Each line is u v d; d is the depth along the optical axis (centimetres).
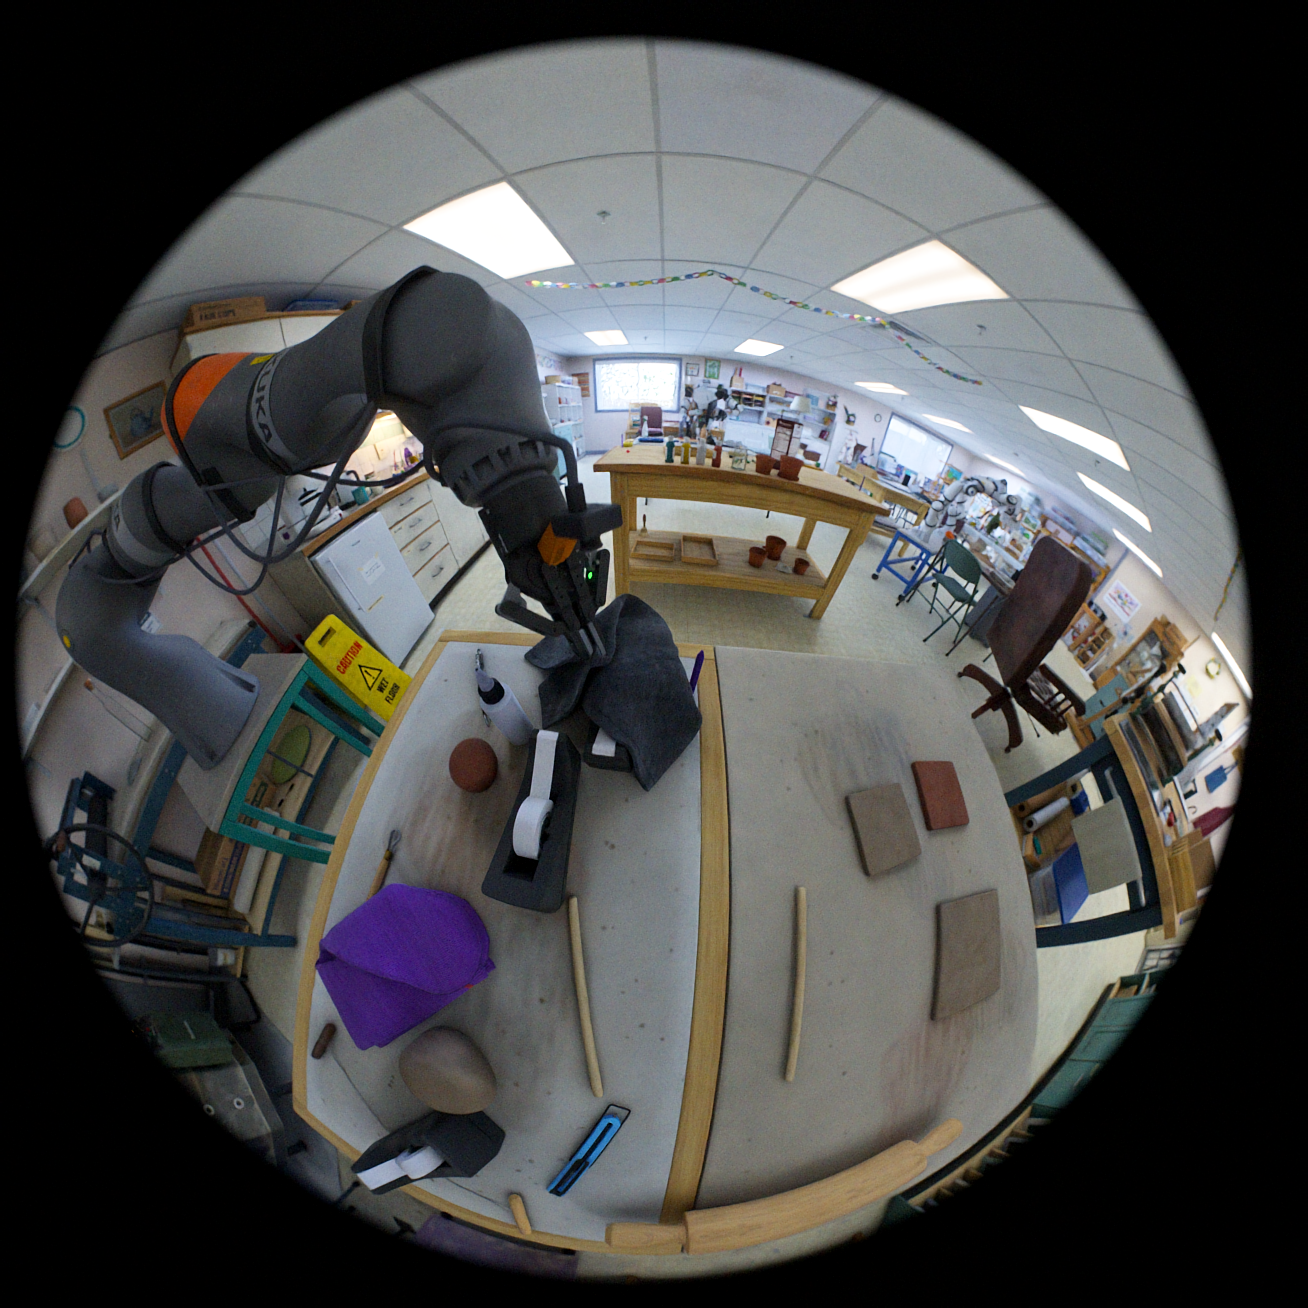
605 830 24.6
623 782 27.8
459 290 6.7
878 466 443.9
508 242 50.3
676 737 28.0
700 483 117.8
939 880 16.3
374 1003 8.0
